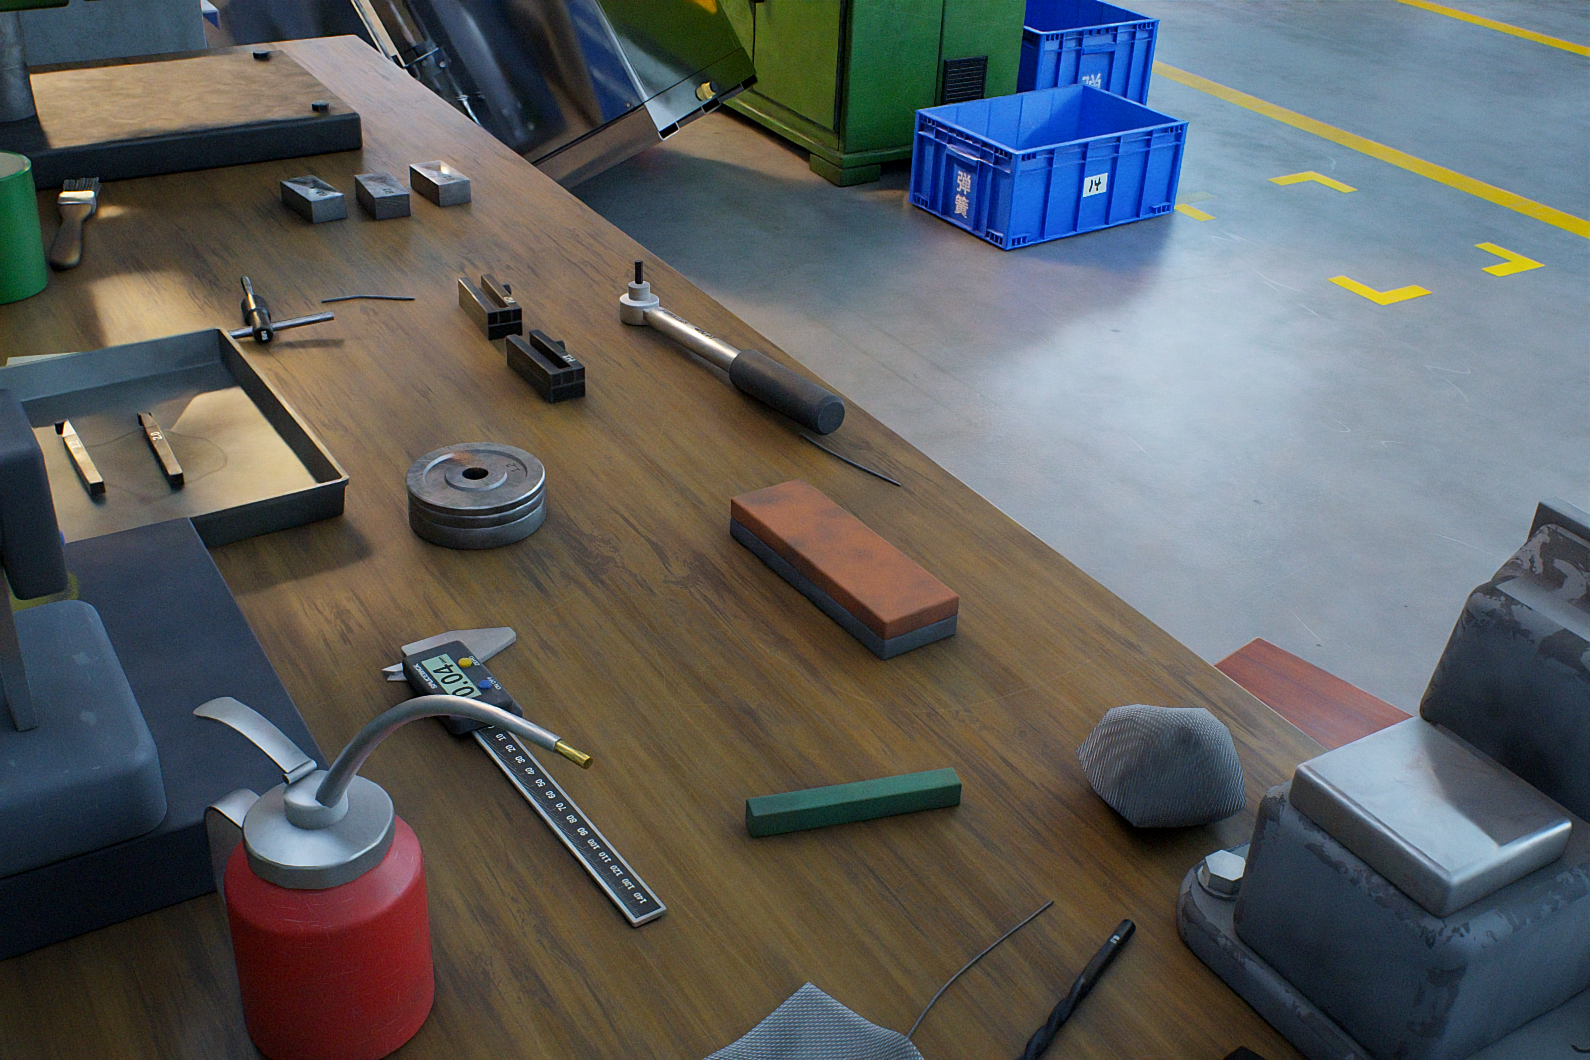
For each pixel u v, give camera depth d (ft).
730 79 12.440
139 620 2.649
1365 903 2.008
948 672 2.852
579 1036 2.126
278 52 5.550
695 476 3.408
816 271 11.826
